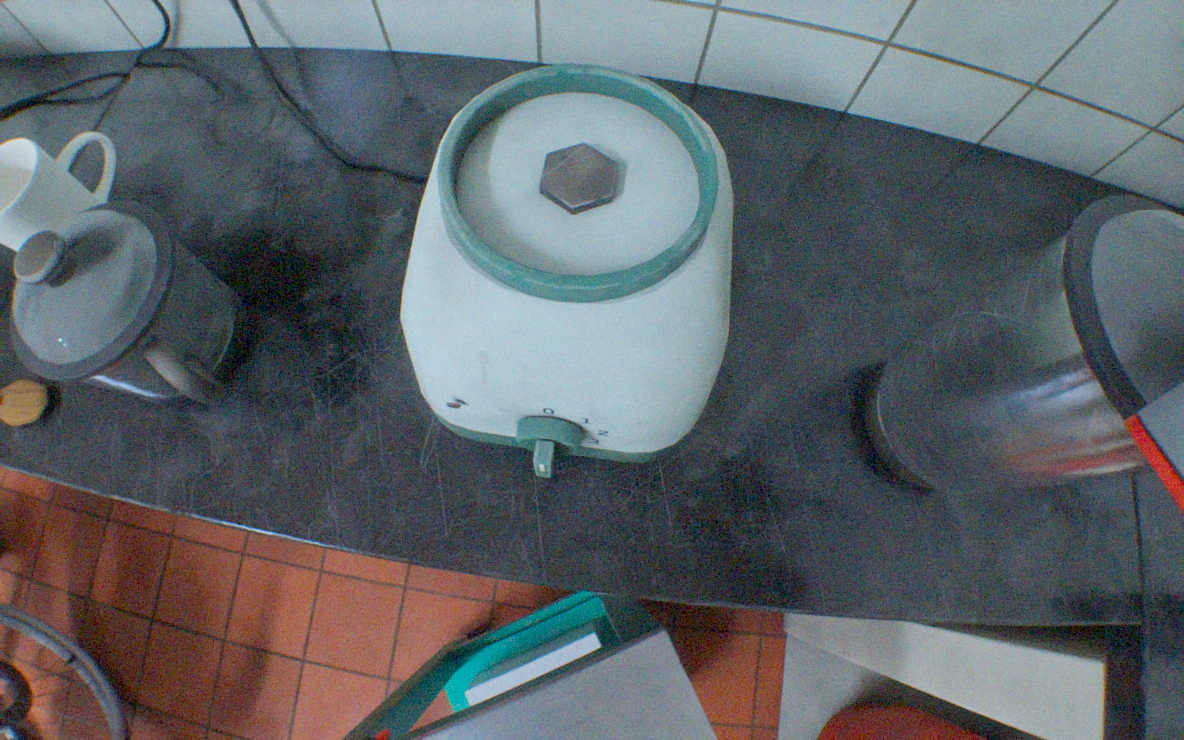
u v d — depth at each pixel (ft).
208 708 3.145
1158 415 0.310
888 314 1.277
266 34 1.437
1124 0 0.932
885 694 3.358
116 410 1.116
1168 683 1.002
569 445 0.850
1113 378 0.548
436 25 1.385
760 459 1.150
